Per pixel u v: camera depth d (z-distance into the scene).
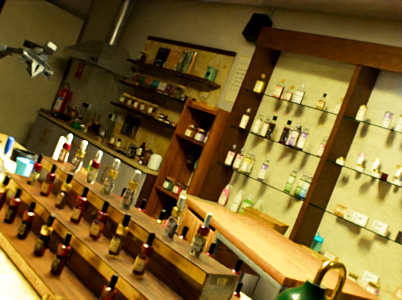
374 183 2.992
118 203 1.125
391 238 2.839
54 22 5.722
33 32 5.582
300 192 3.118
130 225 1.016
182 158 3.989
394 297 2.652
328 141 2.997
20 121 5.808
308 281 0.598
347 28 3.399
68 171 1.274
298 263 1.858
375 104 3.108
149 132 4.624
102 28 5.720
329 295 1.632
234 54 4.081
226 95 4.057
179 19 4.741
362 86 3.036
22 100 5.746
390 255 2.819
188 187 3.612
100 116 5.284
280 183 3.476
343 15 3.446
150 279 0.904
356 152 3.125
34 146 5.190
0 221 1.092
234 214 2.542
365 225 2.777
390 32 3.160
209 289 0.858
